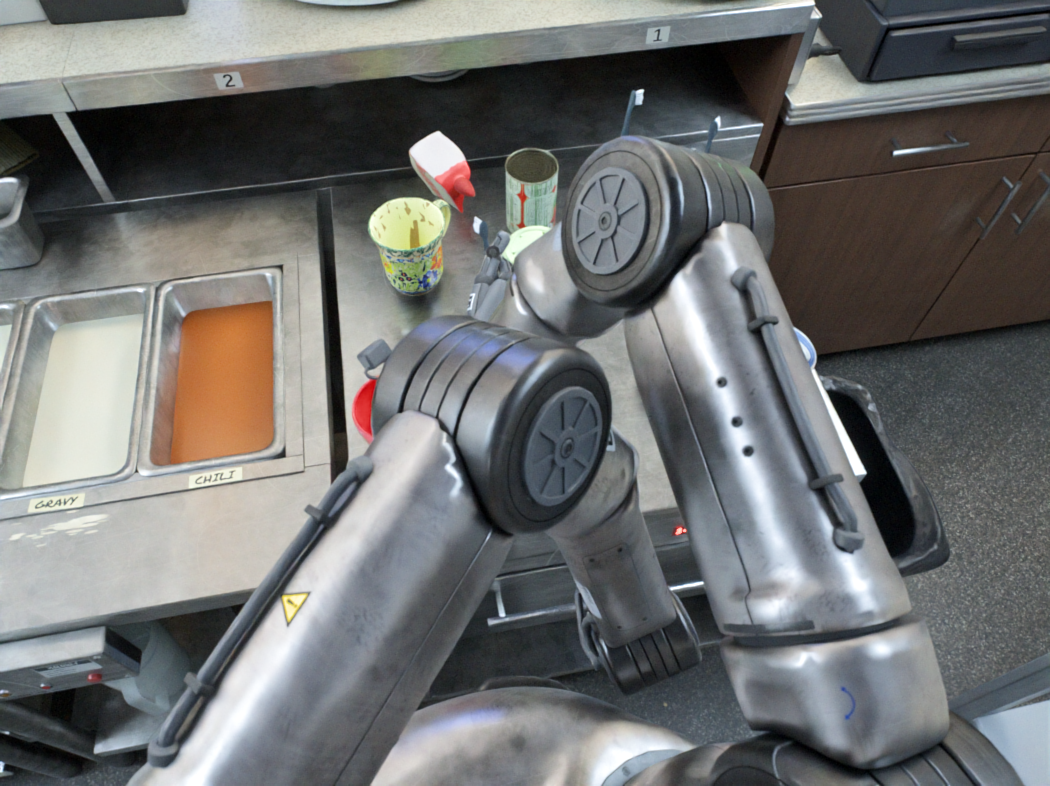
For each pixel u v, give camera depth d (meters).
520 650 1.493
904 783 0.317
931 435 1.975
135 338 1.088
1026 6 1.244
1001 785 0.329
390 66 1.083
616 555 0.461
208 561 0.857
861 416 1.435
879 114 1.357
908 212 1.590
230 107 1.325
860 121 1.362
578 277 0.438
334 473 0.949
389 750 0.337
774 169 1.419
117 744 1.375
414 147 1.103
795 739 0.334
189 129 1.291
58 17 1.082
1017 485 1.893
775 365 0.364
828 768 0.318
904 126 1.391
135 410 0.963
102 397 1.030
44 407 1.021
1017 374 2.084
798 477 0.350
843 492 0.342
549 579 1.014
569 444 0.357
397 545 0.320
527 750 0.501
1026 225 1.701
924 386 2.062
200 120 1.305
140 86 1.040
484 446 0.326
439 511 0.327
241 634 0.318
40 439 0.993
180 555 0.861
